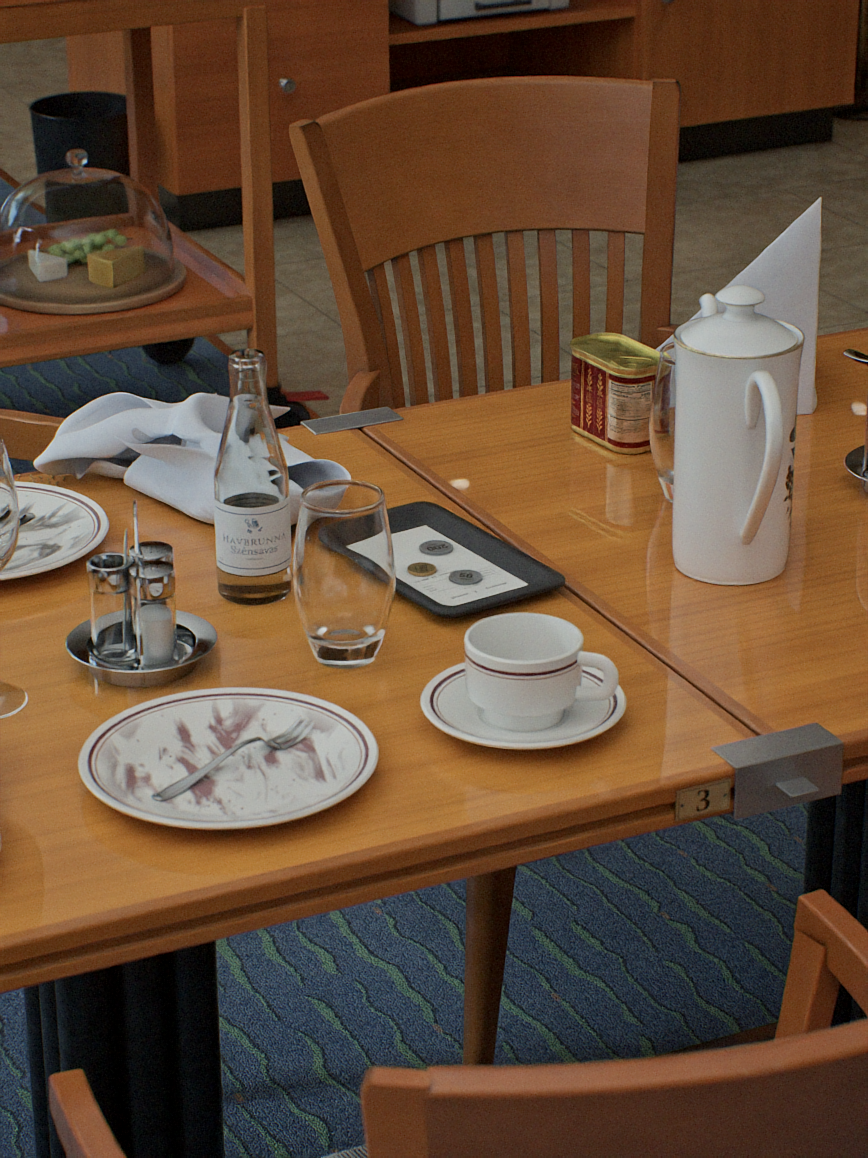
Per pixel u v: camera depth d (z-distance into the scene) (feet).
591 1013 10.205
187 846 6.307
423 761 6.672
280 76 18.648
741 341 7.341
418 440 8.577
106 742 6.648
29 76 22.873
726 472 7.443
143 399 8.264
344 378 16.324
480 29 19.242
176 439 8.219
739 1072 4.582
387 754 6.705
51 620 7.406
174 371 16.449
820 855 8.722
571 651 6.682
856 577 7.629
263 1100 9.718
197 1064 7.571
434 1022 10.157
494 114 10.490
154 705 6.807
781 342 7.372
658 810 6.593
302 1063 9.923
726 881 11.060
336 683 7.055
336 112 10.136
